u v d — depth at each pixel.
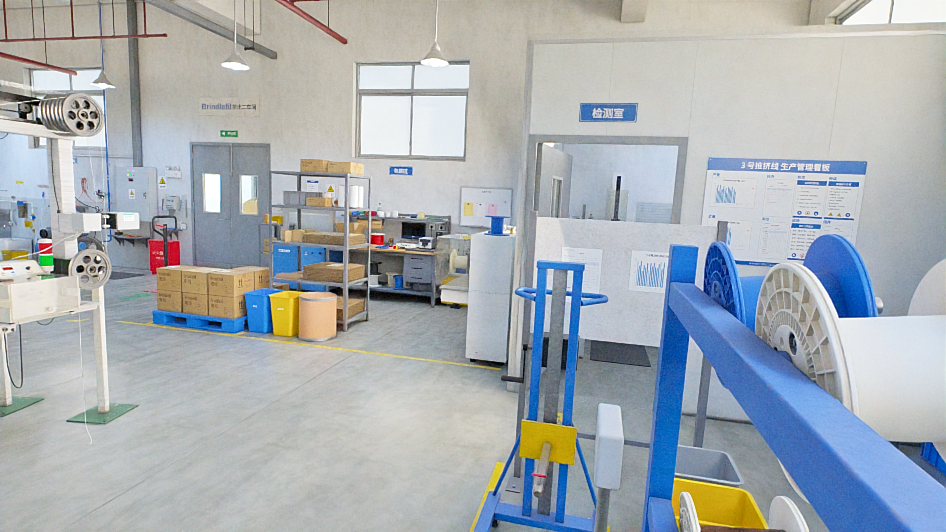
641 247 2.575
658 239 2.551
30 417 3.334
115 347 4.837
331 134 8.125
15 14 9.337
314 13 7.953
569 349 2.136
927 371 0.461
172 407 3.587
